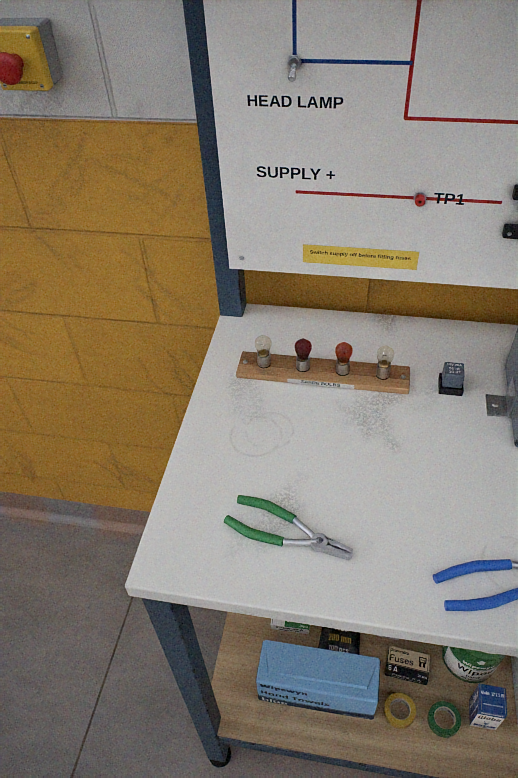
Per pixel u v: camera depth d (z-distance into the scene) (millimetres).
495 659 1167
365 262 875
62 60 877
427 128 727
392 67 686
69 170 1003
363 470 827
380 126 735
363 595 707
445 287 1035
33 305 1240
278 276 1081
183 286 1136
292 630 1352
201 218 1024
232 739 1230
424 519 771
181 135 926
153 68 862
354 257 872
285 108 740
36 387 1431
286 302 1119
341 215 829
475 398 906
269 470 834
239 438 874
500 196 770
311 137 760
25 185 1039
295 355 986
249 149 786
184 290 1142
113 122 931
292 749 1206
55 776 1390
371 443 857
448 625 678
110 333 1258
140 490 1673
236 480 825
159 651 1575
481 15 635
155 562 747
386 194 796
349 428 878
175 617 822
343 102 723
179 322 1202
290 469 833
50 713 1484
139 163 972
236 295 1025
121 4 810
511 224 792
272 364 956
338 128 746
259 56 703
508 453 835
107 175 998
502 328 1008
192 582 727
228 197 840
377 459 838
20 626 1636
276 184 814
